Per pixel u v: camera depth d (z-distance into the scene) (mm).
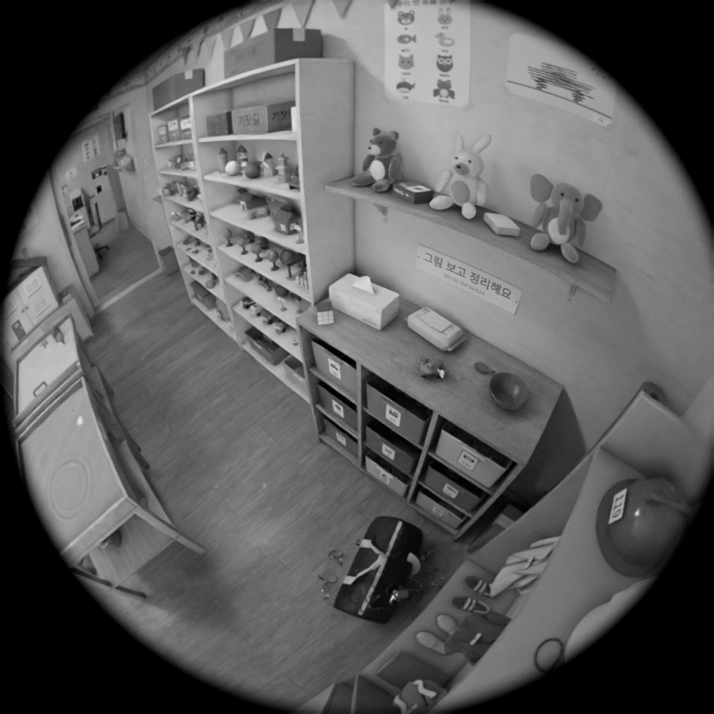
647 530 320
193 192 1745
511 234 752
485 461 963
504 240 734
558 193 619
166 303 2763
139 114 1947
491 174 813
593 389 937
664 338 661
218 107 1225
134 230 4299
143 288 2978
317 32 731
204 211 1575
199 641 939
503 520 1174
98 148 4005
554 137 616
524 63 517
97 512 743
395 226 1164
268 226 1372
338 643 1044
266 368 2214
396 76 773
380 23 647
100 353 2285
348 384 1302
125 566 920
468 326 1196
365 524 1500
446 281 1148
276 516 1509
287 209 1375
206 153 1350
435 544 1416
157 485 1547
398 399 1306
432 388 1010
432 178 949
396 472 1623
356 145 1048
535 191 677
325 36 779
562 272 654
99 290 3035
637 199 545
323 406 1594
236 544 1375
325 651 1007
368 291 1196
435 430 1055
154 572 1166
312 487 1638
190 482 1593
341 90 850
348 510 1553
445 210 849
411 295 1306
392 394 1323
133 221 4319
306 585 1258
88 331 2338
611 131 489
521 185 771
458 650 577
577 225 652
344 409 1447
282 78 999
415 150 922
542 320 965
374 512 1547
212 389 2072
